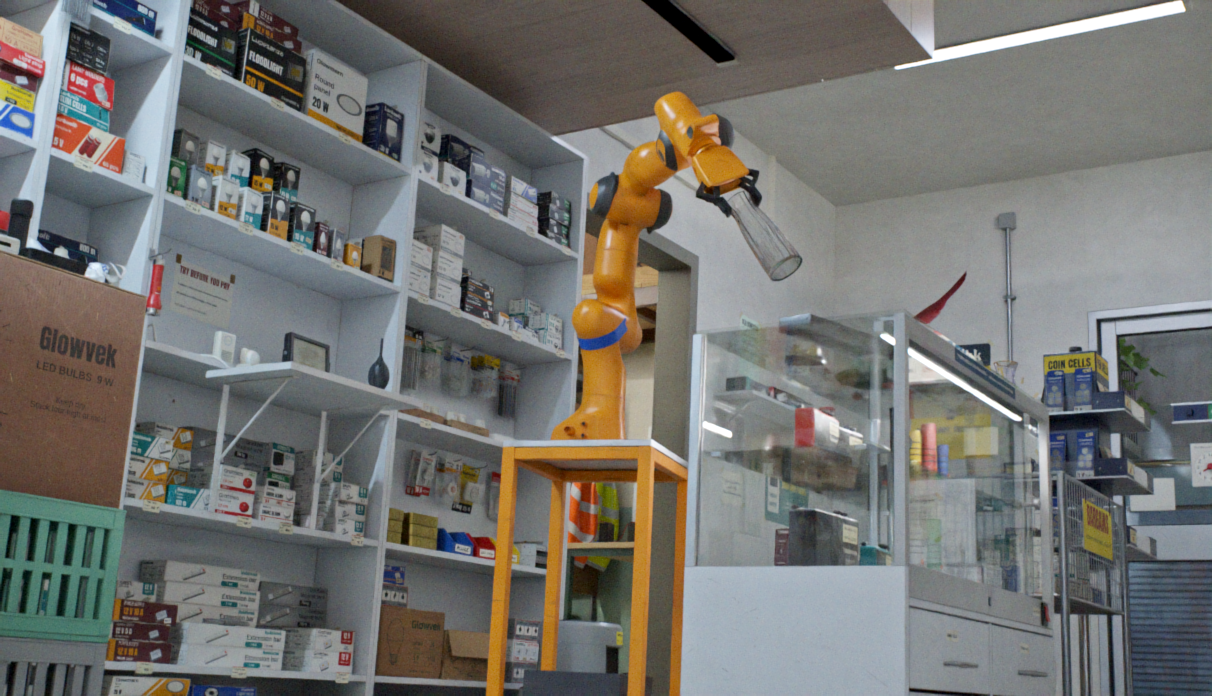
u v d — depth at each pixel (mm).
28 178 3191
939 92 6299
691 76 4799
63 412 2617
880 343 3025
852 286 7649
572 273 5078
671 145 3187
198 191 3631
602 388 3542
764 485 6757
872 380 3388
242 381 3566
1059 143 6795
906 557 2570
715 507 6318
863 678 2555
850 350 3041
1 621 2426
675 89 4909
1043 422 3460
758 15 4347
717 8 4316
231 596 3740
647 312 7805
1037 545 3513
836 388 7559
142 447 3407
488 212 4641
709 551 6234
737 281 6708
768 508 6768
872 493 3658
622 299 3644
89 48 3370
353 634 3982
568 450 3383
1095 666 6518
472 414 4858
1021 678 3094
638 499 3295
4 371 2521
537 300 5136
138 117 3578
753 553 6594
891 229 7602
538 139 5010
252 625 3789
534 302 5141
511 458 3424
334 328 4314
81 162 3295
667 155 3209
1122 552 4004
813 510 2750
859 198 7671
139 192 3456
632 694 3185
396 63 4452
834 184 7483
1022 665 3109
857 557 2878
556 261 5124
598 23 4452
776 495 6855
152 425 3567
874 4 4242
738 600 2727
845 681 2572
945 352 2858
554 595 3670
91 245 3458
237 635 3600
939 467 3490
